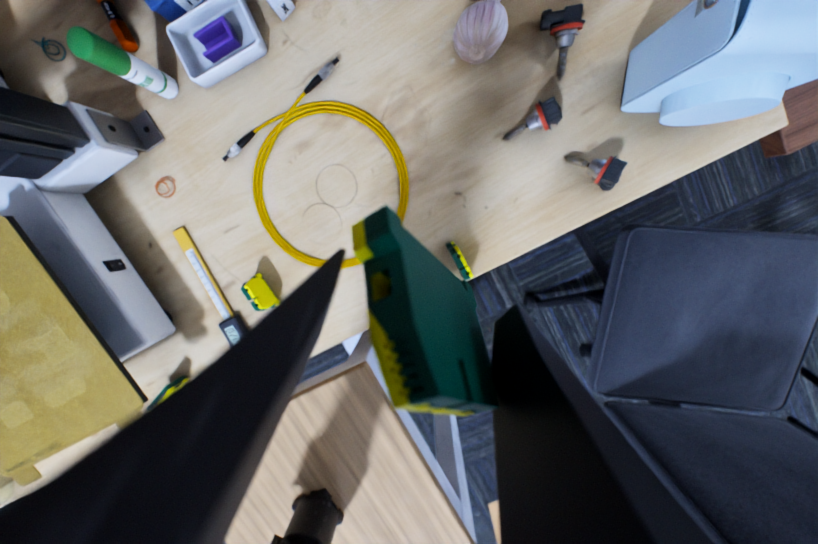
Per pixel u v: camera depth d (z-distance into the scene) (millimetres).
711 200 1054
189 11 317
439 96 335
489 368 81
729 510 479
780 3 190
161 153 373
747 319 691
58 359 329
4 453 365
